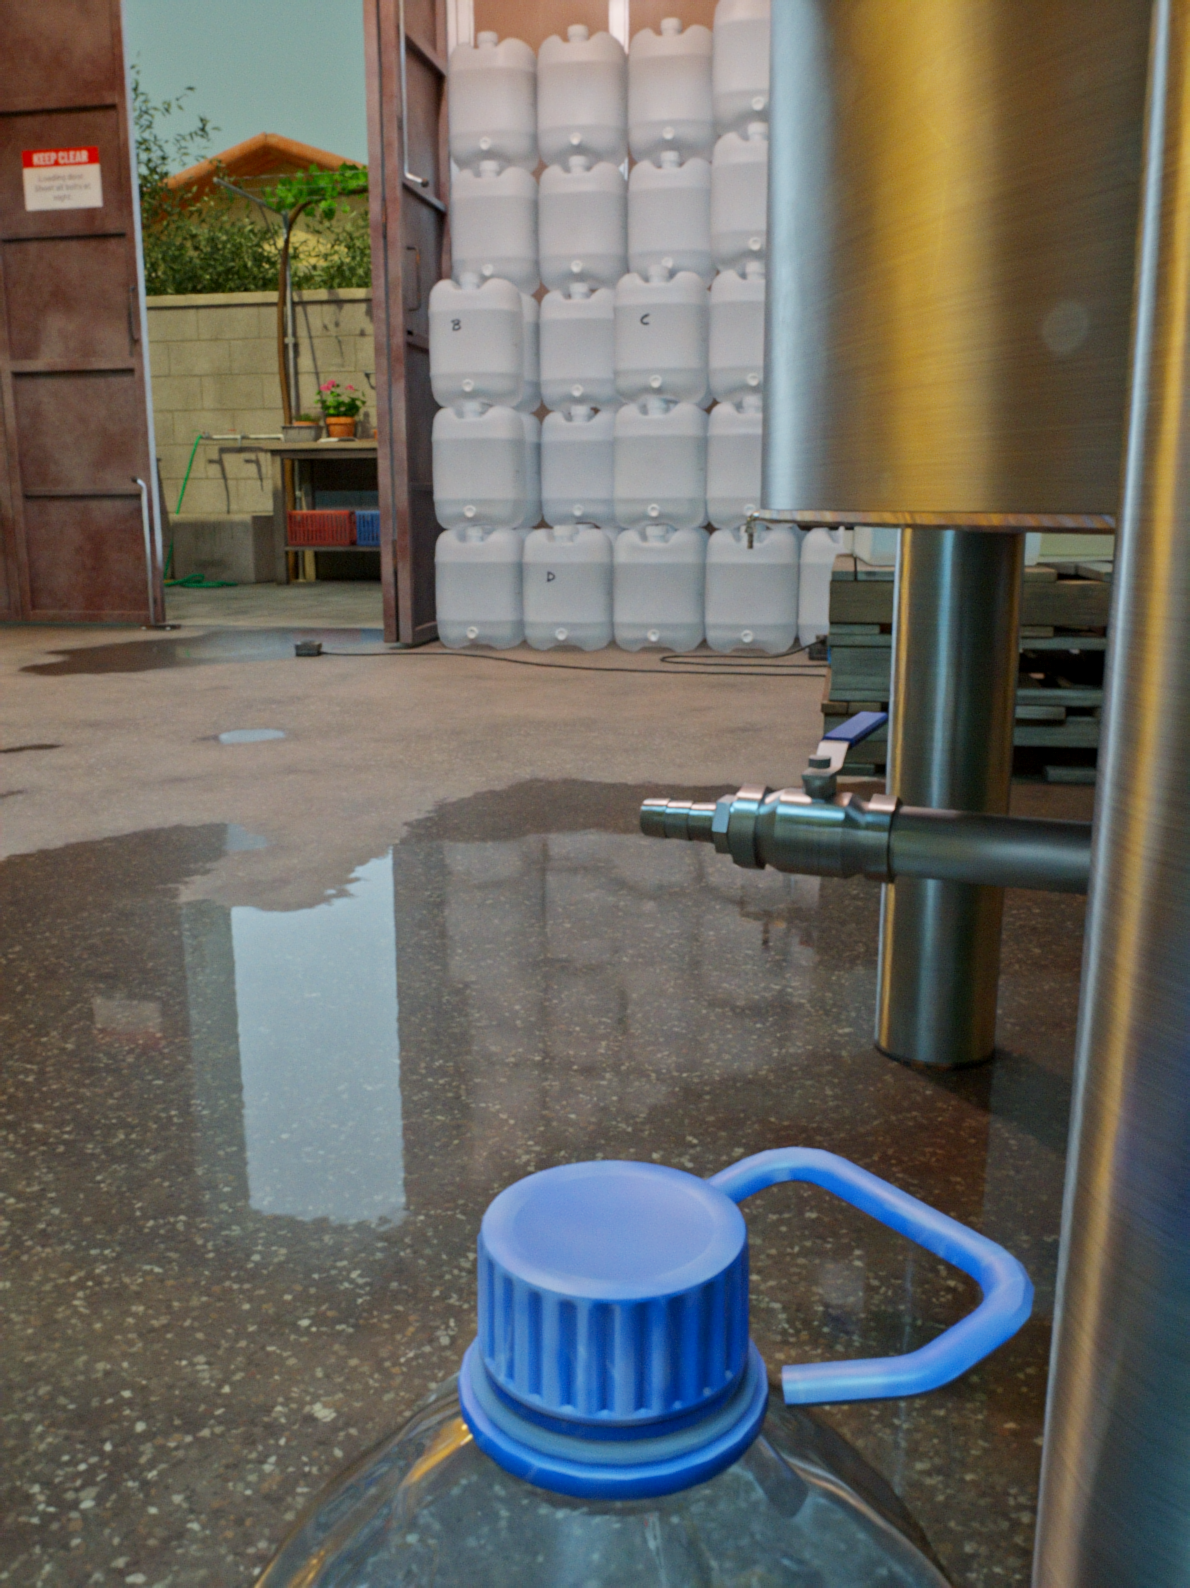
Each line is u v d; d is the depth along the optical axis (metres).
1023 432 0.380
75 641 4.641
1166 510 0.251
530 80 4.200
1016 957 1.382
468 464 4.154
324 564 8.298
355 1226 0.873
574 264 4.231
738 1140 0.989
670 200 4.141
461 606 4.249
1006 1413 0.689
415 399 4.345
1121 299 0.344
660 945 1.425
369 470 8.123
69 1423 0.685
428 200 4.338
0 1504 0.628
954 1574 0.585
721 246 3.907
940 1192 0.912
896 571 1.072
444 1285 0.806
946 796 1.062
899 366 0.437
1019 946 1.416
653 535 4.103
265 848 1.834
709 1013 1.235
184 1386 0.714
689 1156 0.965
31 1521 0.618
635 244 4.207
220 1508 0.626
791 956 1.389
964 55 0.391
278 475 7.656
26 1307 0.785
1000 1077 1.094
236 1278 0.814
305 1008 1.251
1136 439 0.261
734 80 3.799
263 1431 0.679
